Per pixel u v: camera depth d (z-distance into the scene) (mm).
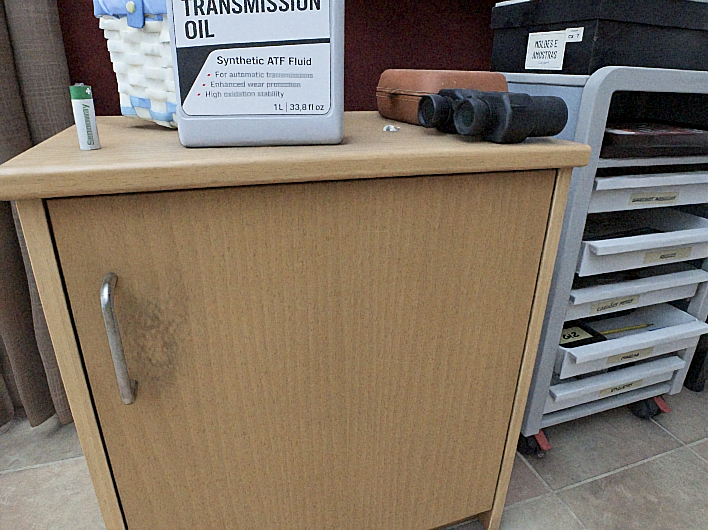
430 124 474
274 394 448
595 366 721
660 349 763
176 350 399
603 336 761
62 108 642
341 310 438
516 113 414
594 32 552
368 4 823
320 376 458
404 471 550
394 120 613
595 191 630
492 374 537
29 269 668
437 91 524
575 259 640
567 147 436
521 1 656
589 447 819
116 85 744
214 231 371
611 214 911
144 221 351
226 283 391
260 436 462
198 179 338
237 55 358
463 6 878
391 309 456
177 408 420
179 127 369
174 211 356
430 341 487
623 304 730
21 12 587
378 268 434
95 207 336
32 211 322
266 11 351
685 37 598
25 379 739
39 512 674
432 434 542
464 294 479
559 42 606
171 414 420
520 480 751
